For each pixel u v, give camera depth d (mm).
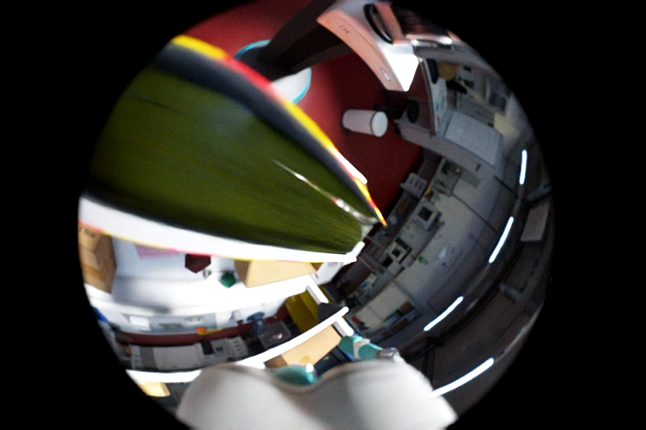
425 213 3091
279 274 445
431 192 2830
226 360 2281
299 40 195
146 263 191
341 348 100
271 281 403
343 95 987
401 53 108
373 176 2227
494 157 581
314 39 184
